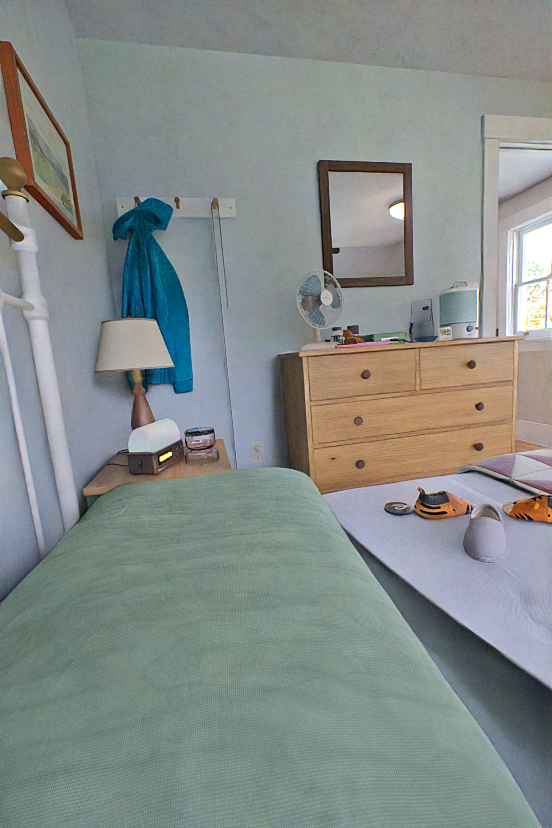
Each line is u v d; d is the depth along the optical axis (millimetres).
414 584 450
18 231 629
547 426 2909
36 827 170
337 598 297
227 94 1631
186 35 1513
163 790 177
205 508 494
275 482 579
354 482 1553
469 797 182
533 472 799
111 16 1407
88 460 1067
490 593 450
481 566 510
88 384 1143
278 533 401
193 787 177
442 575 487
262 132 1683
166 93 1579
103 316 1421
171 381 1655
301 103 1702
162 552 372
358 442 1533
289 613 273
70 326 1037
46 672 235
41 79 1019
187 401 1775
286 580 314
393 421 1553
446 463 1639
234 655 236
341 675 228
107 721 204
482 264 2005
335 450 1514
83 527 476
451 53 1714
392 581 499
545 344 2855
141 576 320
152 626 259
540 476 777
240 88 1639
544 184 2742
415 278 1943
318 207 1784
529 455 894
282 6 1421
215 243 1705
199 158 1642
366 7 1452
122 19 1423
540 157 2148
